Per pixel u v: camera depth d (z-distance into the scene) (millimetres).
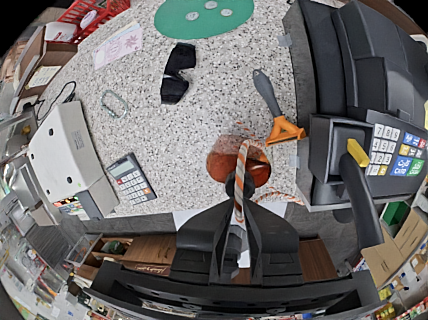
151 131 314
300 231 1699
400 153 140
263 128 301
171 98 252
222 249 109
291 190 389
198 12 130
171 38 175
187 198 426
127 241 1853
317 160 183
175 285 61
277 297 55
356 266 2010
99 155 349
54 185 301
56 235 1985
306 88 192
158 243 1660
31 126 232
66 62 134
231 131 311
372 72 77
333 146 151
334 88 151
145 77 232
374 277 1376
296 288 57
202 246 73
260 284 63
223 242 112
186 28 159
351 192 144
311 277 1270
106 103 259
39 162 246
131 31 141
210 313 74
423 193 693
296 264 65
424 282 571
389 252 1153
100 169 353
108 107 267
